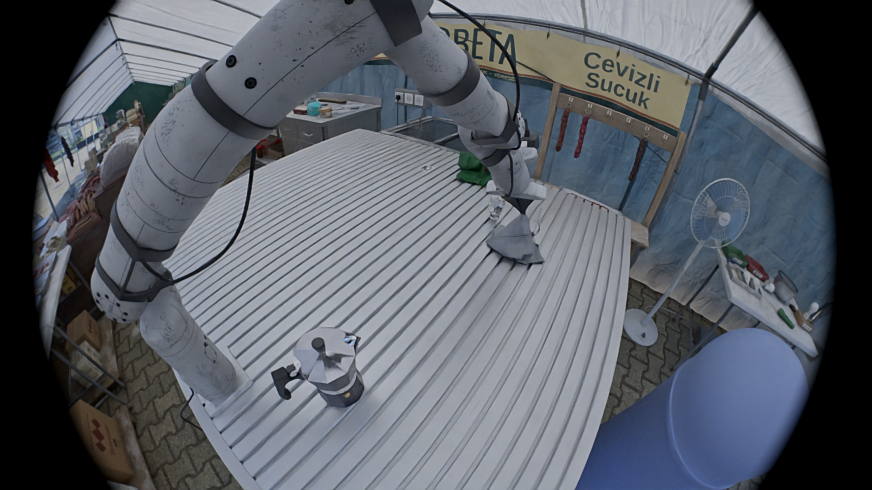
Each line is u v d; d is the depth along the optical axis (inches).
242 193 37.26
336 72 6.31
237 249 27.89
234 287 23.50
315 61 5.52
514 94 71.08
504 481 13.17
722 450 11.01
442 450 14.86
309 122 73.74
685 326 62.05
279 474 12.08
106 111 241.67
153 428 31.00
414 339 21.38
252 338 19.63
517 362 20.05
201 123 5.09
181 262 25.06
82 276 38.03
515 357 20.89
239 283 23.95
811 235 27.25
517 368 19.65
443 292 25.20
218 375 14.11
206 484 27.34
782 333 25.03
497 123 13.70
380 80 94.19
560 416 16.50
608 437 29.76
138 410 32.21
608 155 64.43
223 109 5.09
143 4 42.90
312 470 12.83
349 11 4.67
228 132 5.77
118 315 7.12
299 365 13.53
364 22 5.12
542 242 32.41
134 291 7.11
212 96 4.72
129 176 5.12
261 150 115.08
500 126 13.96
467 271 27.40
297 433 14.61
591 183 71.64
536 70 60.38
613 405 46.97
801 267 31.75
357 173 42.51
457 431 15.91
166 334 10.09
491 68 66.48
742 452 9.22
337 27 4.93
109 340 39.04
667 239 63.60
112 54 85.43
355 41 5.55
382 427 15.82
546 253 30.16
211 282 23.50
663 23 30.08
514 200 24.79
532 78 62.24
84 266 38.44
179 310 11.29
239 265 26.07
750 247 44.39
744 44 18.84
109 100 212.99
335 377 13.38
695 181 50.94
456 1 56.36
